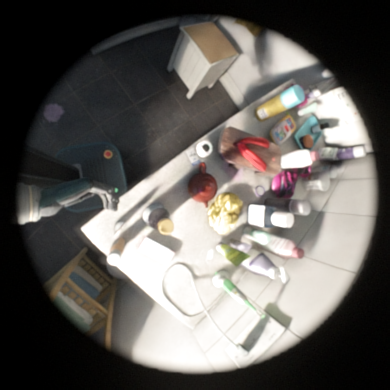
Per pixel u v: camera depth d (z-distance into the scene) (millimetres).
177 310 447
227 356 336
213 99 1442
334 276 346
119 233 393
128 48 1140
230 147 452
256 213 498
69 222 1026
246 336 351
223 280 467
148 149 1230
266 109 498
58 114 978
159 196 430
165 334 514
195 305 474
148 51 1205
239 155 464
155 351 464
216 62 947
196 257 473
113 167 923
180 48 1011
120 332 639
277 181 551
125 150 1166
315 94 584
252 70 1176
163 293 432
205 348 388
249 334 352
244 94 1395
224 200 480
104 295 987
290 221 412
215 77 1246
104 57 1074
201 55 917
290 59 909
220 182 502
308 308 327
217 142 496
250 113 546
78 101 1027
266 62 1049
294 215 627
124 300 869
